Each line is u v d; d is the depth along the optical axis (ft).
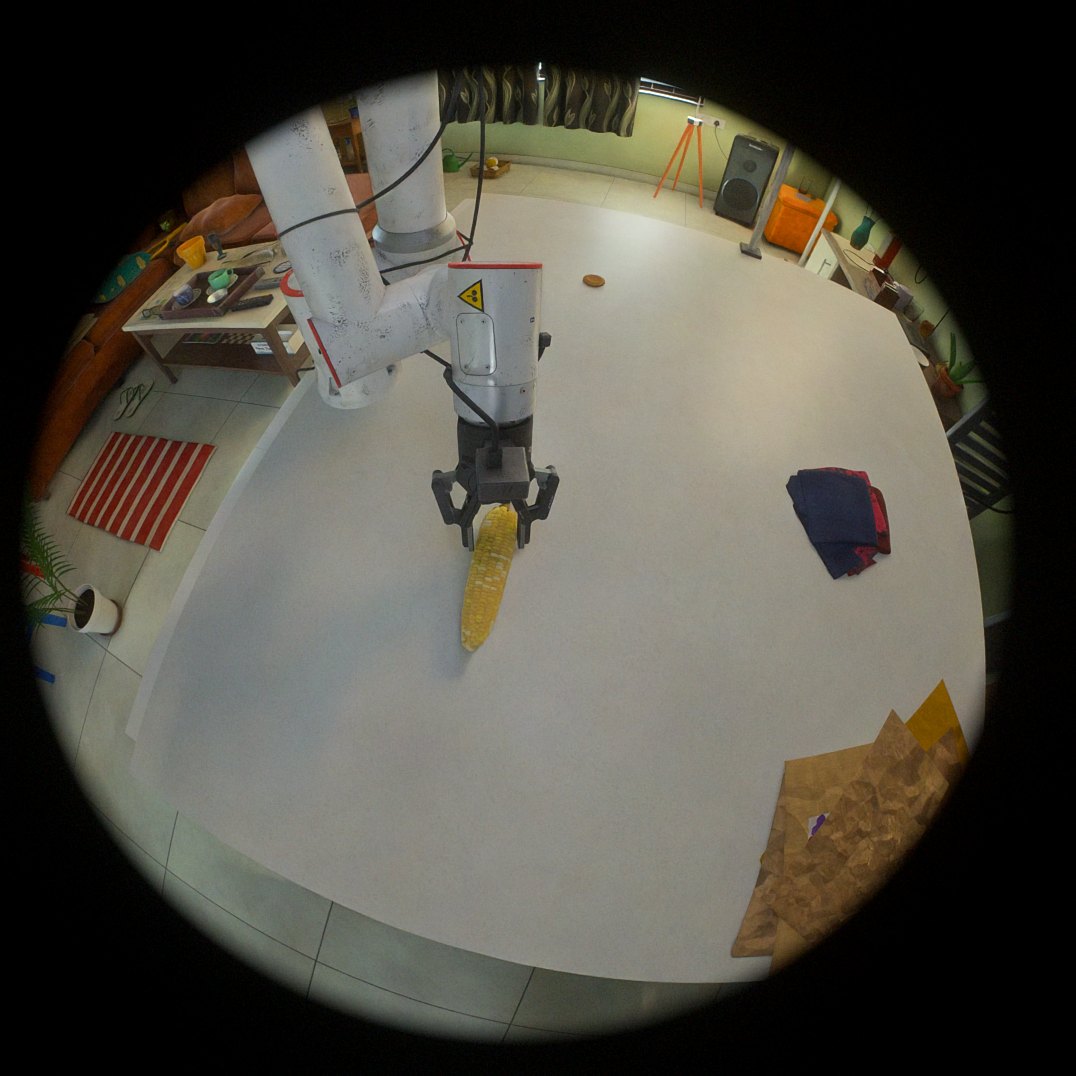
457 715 1.485
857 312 2.646
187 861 2.893
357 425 1.997
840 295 2.733
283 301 3.915
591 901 1.212
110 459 4.839
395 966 2.668
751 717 1.470
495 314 0.980
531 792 1.378
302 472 1.890
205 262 4.555
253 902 2.812
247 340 5.005
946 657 1.523
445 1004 2.509
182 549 4.260
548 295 2.428
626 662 1.564
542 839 1.310
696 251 2.787
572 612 1.640
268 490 1.853
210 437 4.917
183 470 4.693
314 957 2.631
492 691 1.521
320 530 1.770
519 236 2.771
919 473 1.972
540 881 1.246
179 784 1.309
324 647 1.572
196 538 4.318
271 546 1.739
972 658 1.509
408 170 1.105
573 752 1.435
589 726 1.472
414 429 1.983
